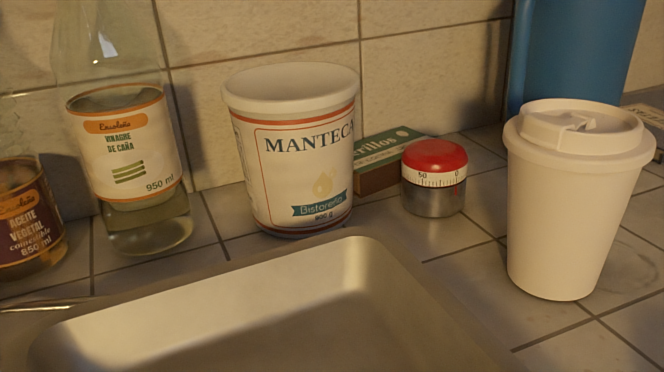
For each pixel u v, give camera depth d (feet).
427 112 2.095
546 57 1.677
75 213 1.712
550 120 1.061
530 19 1.506
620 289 1.279
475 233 1.524
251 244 1.534
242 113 1.370
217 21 1.623
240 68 1.717
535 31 1.673
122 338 1.118
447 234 1.527
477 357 0.952
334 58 1.834
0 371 0.955
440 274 1.367
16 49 1.446
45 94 1.524
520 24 1.513
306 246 1.255
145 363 1.136
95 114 1.274
